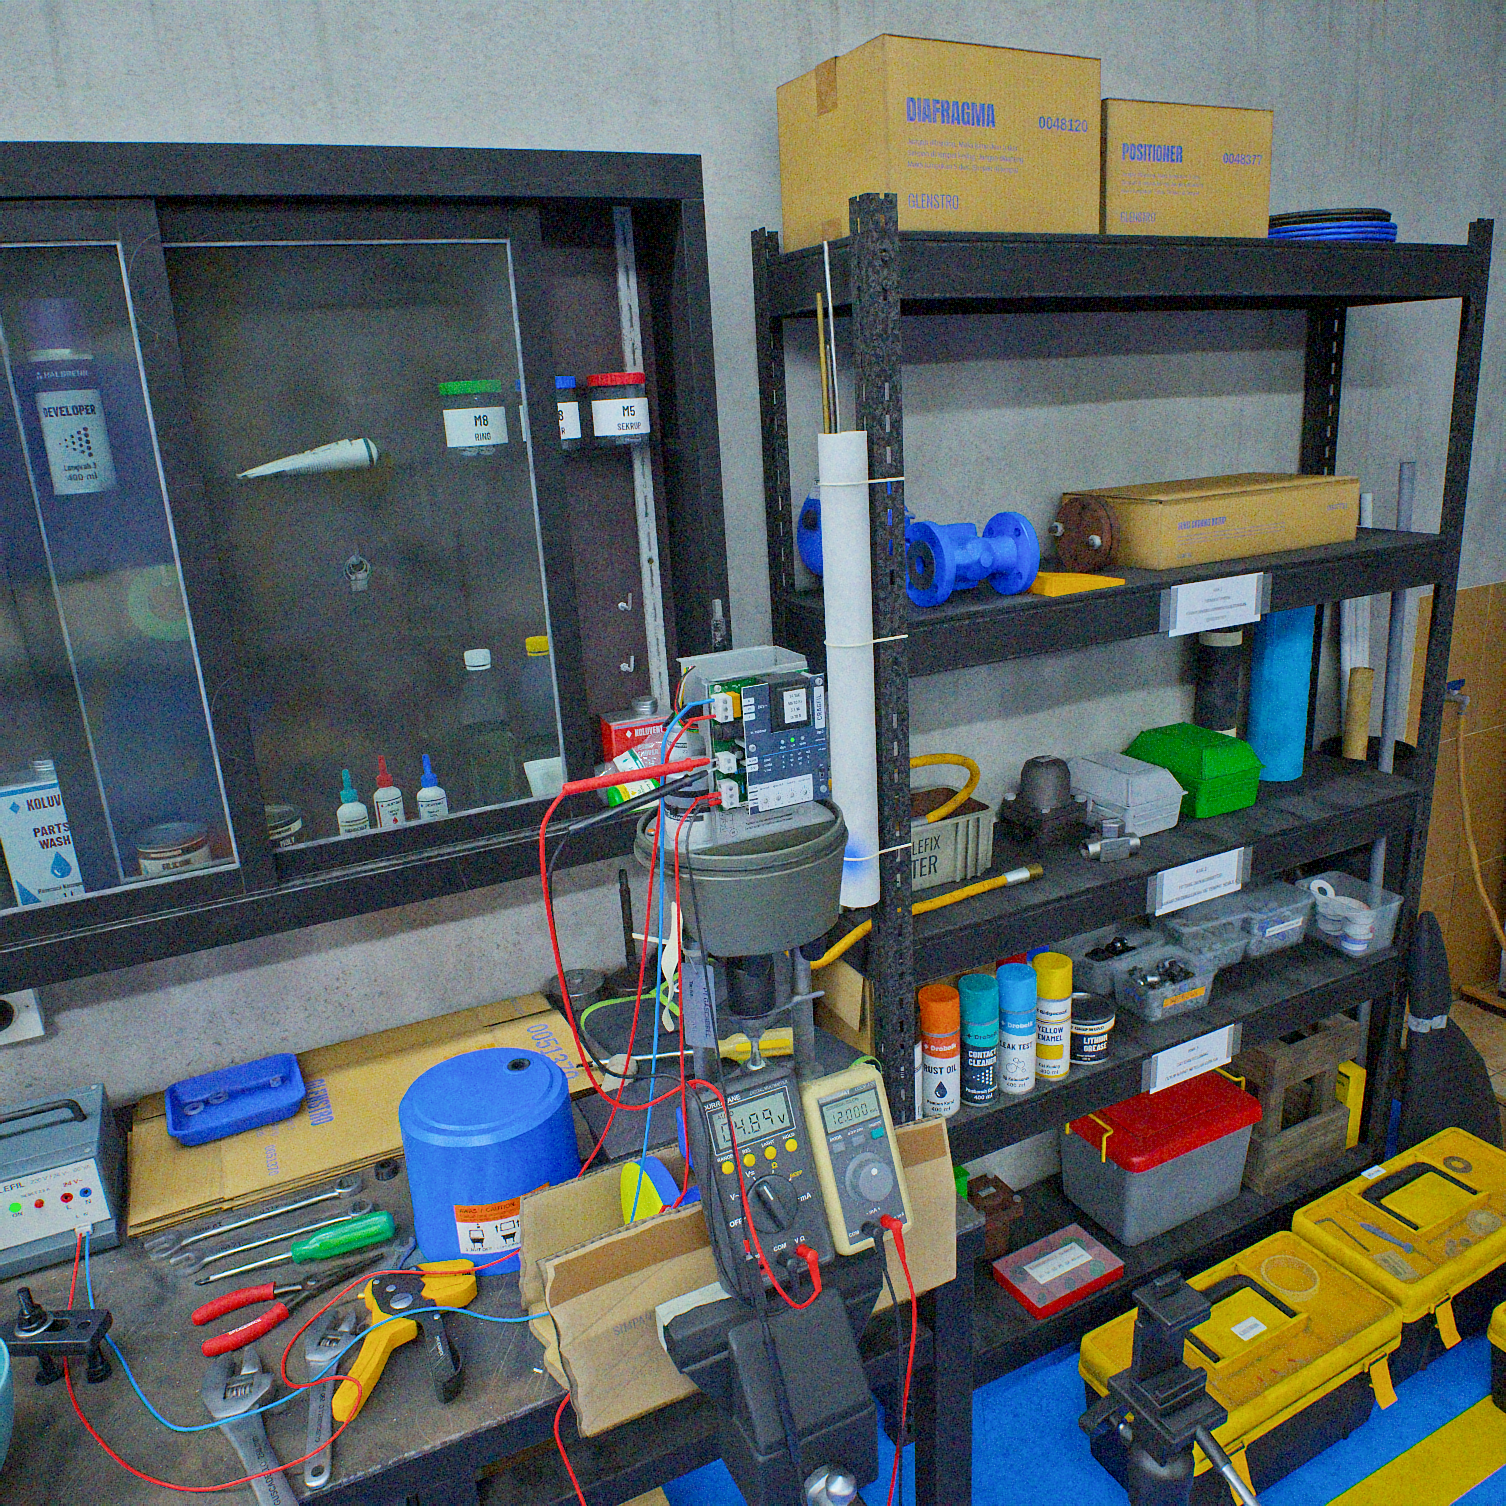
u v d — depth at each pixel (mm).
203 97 1291
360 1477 955
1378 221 1753
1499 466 2479
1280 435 2162
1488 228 1823
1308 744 2343
